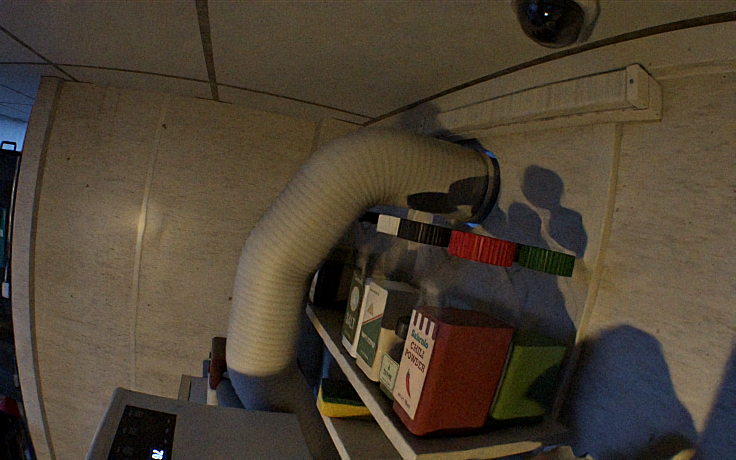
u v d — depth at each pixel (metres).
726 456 0.211
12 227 1.129
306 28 0.622
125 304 1.343
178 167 1.360
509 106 0.569
